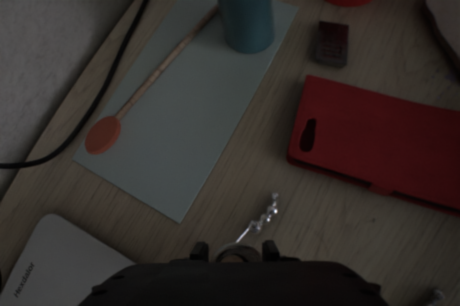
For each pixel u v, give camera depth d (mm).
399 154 230
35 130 413
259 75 314
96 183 350
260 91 311
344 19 295
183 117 332
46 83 390
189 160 317
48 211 362
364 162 240
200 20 349
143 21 389
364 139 244
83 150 365
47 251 328
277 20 322
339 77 284
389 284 224
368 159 239
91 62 400
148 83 350
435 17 252
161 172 325
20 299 325
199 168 312
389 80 263
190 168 315
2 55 324
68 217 351
